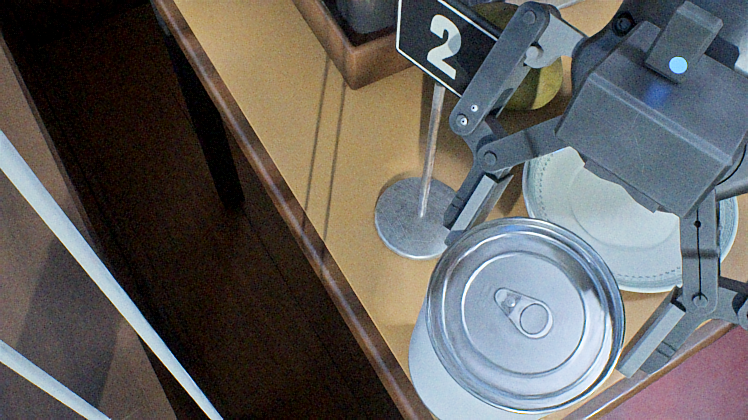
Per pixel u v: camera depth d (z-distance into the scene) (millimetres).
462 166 524
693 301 258
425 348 302
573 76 265
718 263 270
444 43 343
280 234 1323
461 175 521
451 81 360
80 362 590
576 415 439
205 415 1052
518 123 544
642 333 276
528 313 287
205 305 1253
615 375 450
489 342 282
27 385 580
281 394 1179
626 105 176
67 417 568
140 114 1450
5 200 664
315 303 1258
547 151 267
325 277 484
